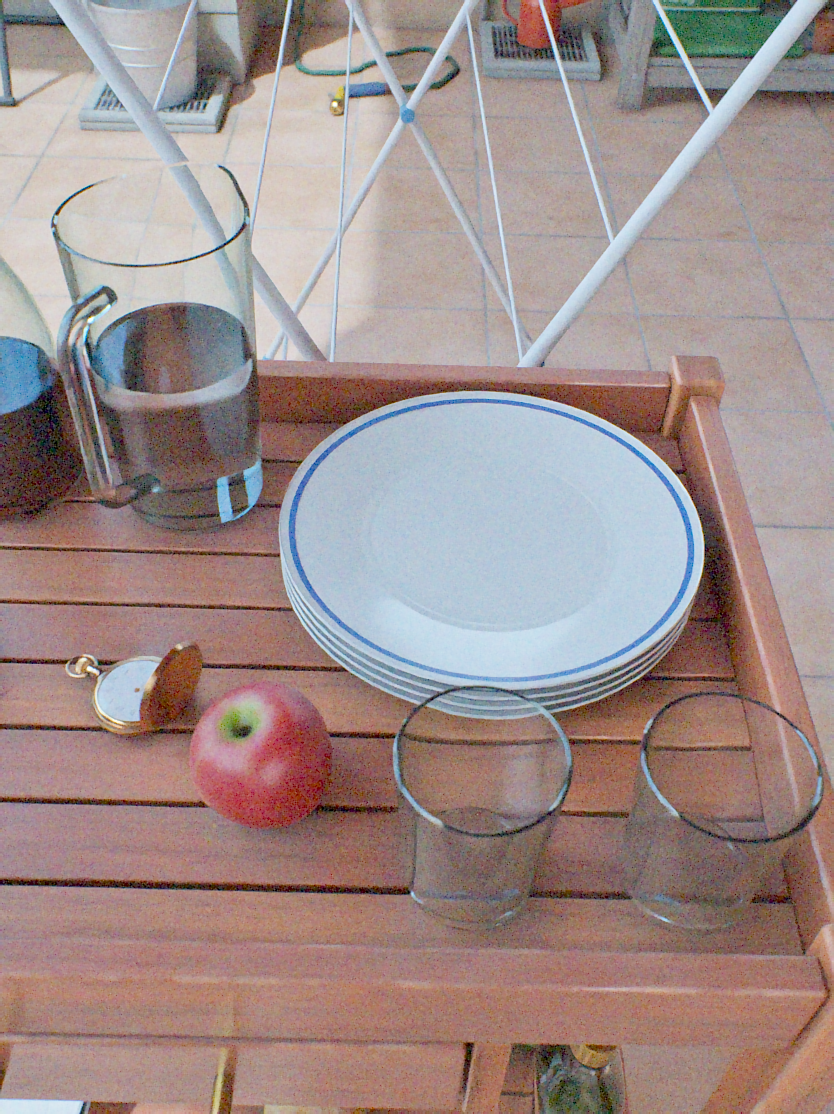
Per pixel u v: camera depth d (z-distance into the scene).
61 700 0.583
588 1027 0.467
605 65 3.194
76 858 0.518
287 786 0.490
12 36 3.235
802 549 1.765
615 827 0.537
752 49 2.874
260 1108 0.959
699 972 0.445
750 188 2.662
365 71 3.116
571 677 0.550
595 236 2.474
